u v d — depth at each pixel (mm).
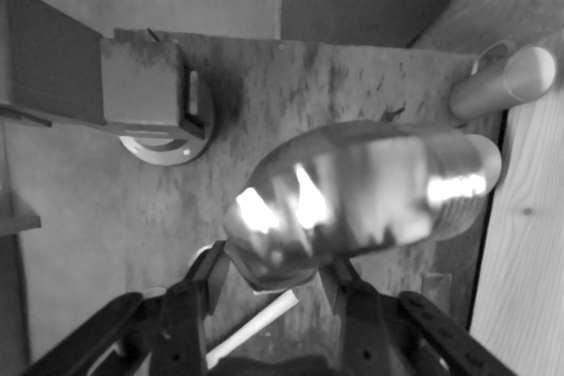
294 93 369
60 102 202
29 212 1283
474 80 329
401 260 413
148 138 324
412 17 540
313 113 374
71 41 205
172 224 392
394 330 71
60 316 1370
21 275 1330
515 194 358
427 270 417
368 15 540
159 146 330
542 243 319
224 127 373
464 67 372
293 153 54
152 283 405
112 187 1278
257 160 381
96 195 1281
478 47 438
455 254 415
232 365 52
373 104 375
